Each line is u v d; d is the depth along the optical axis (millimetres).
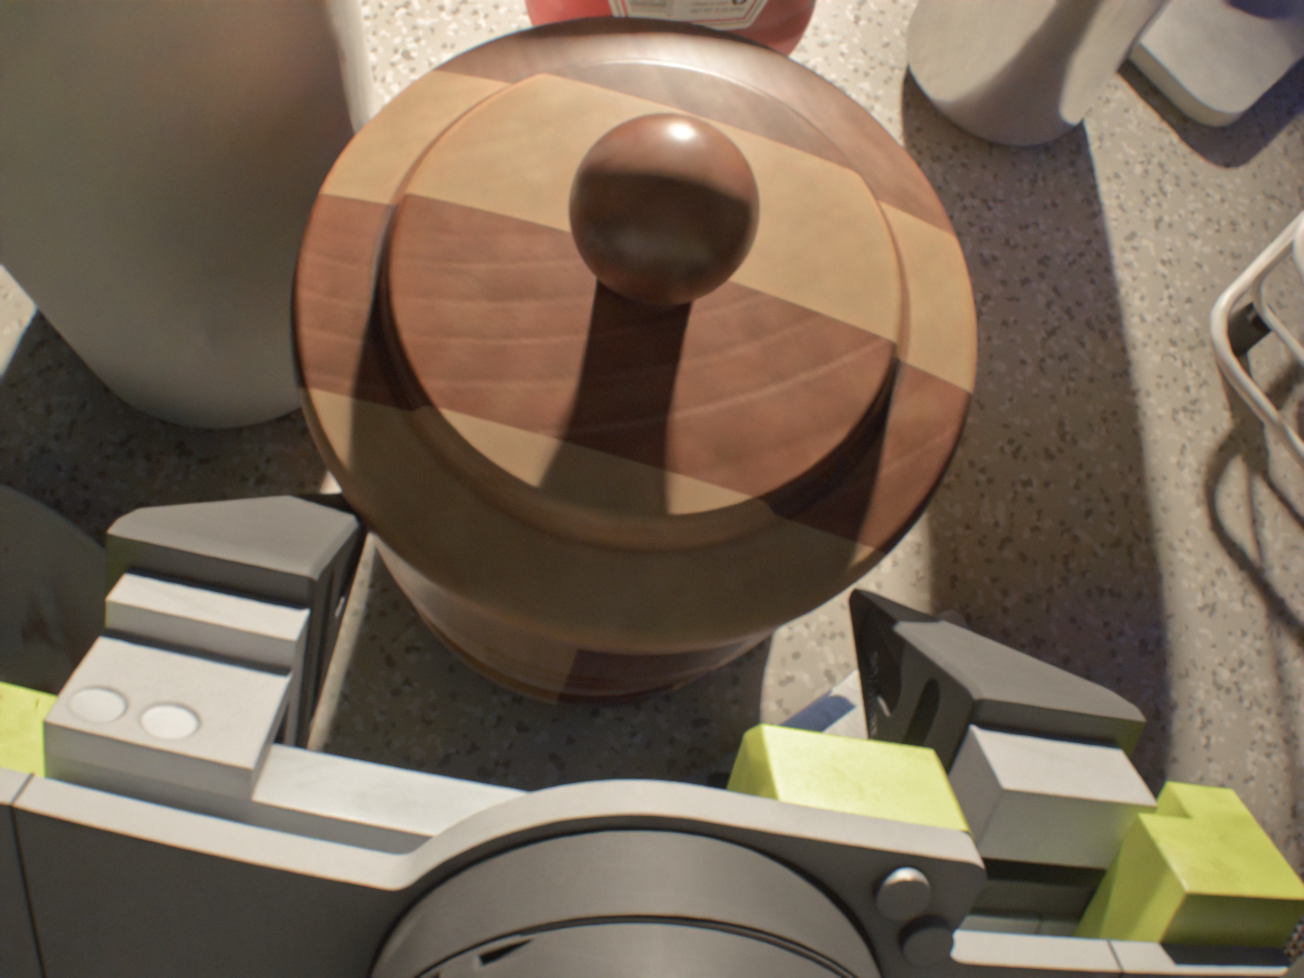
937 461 182
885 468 179
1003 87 331
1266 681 326
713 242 147
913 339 185
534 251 173
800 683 310
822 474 173
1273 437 350
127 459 304
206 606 127
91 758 108
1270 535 340
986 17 312
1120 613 326
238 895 105
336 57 210
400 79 347
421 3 356
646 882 97
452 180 176
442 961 94
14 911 105
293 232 236
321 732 291
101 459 303
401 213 174
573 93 183
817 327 176
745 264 176
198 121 183
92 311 233
